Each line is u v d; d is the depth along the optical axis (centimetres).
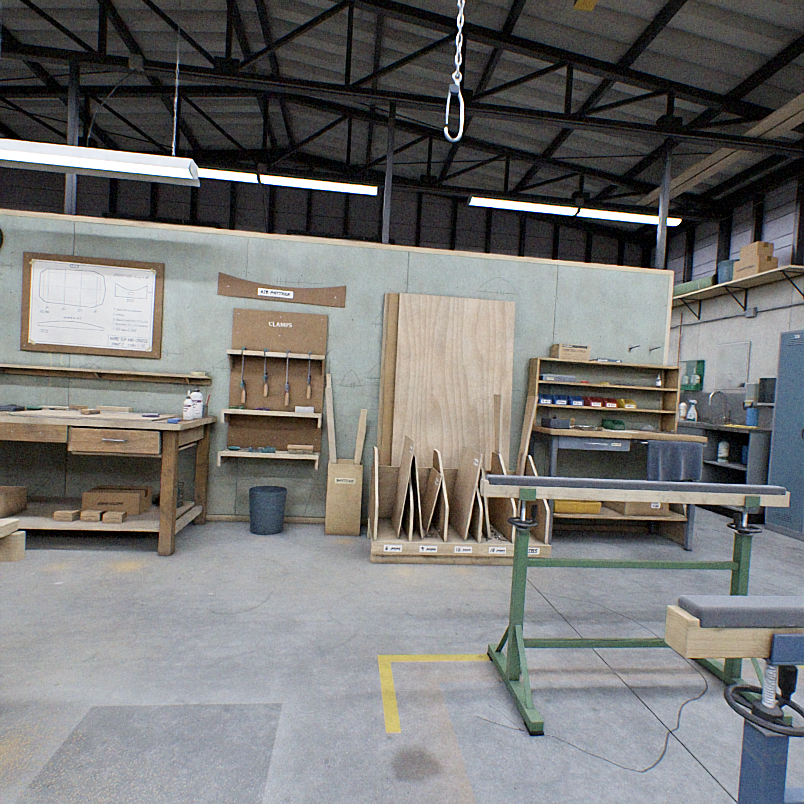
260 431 357.1
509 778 131.7
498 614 230.8
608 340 387.1
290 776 128.2
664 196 390.4
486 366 363.9
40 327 338.1
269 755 135.0
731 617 66.9
